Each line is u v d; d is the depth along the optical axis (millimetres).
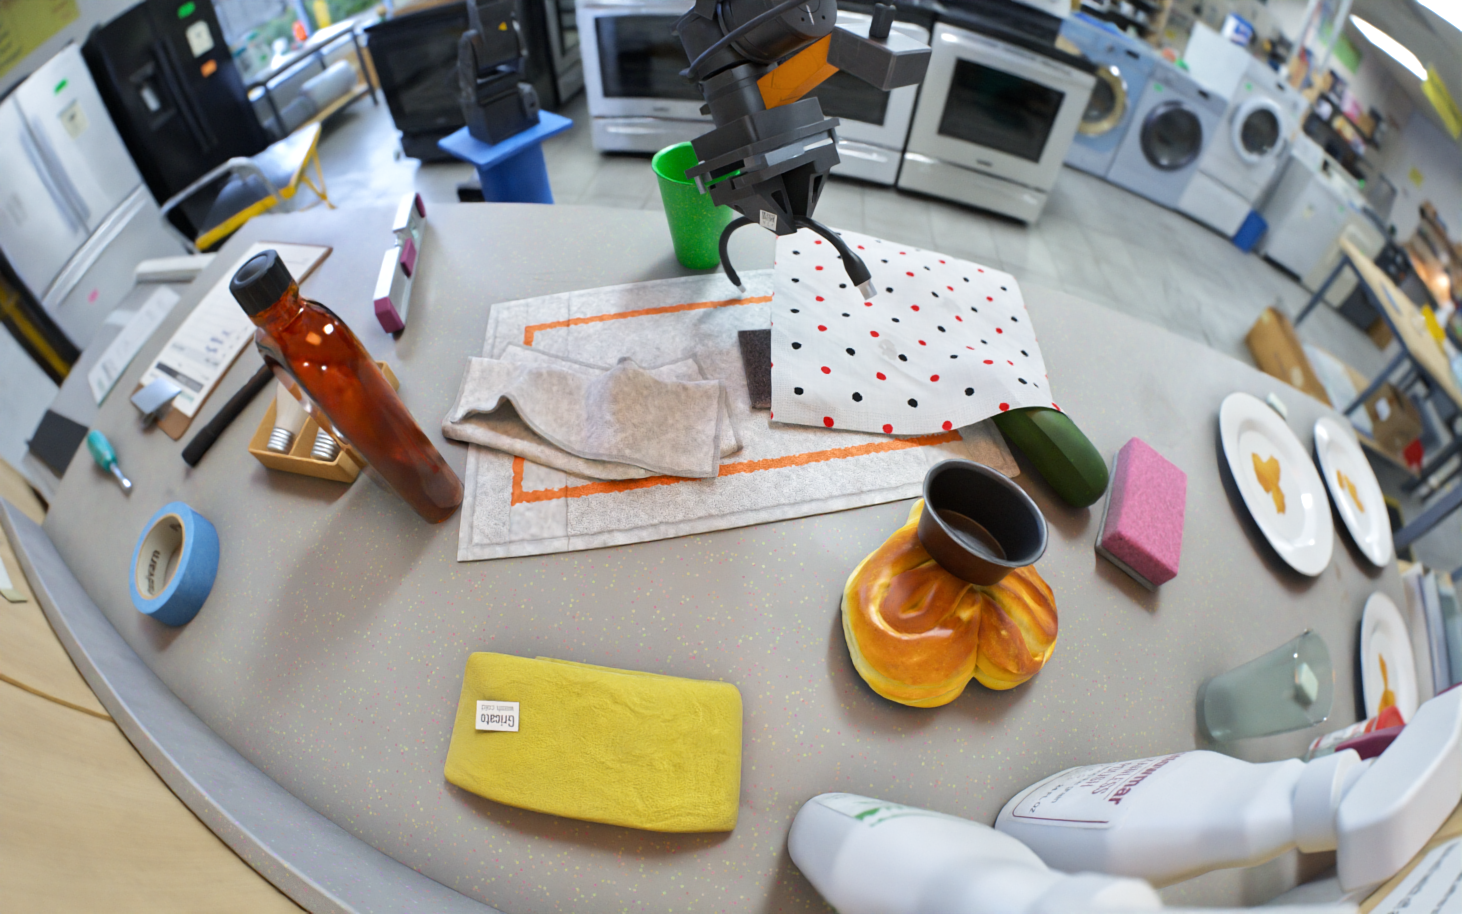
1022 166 1881
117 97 1144
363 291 489
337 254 536
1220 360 448
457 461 371
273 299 188
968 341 429
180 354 451
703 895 222
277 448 347
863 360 409
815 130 311
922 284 464
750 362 409
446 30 1796
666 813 223
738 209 352
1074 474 321
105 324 672
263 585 309
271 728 253
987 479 272
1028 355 431
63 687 135
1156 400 408
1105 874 133
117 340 621
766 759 265
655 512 348
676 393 388
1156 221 2412
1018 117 2095
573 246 511
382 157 2665
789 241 512
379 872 192
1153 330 466
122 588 290
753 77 283
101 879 55
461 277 491
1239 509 337
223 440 383
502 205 565
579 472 360
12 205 705
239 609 296
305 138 1535
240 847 143
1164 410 401
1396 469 1359
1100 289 1932
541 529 340
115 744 145
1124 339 453
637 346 428
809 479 361
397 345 440
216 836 148
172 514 299
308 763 244
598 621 309
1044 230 2163
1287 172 1925
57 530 311
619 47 1977
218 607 295
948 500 293
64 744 99
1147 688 266
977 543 282
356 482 360
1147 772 158
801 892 222
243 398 398
